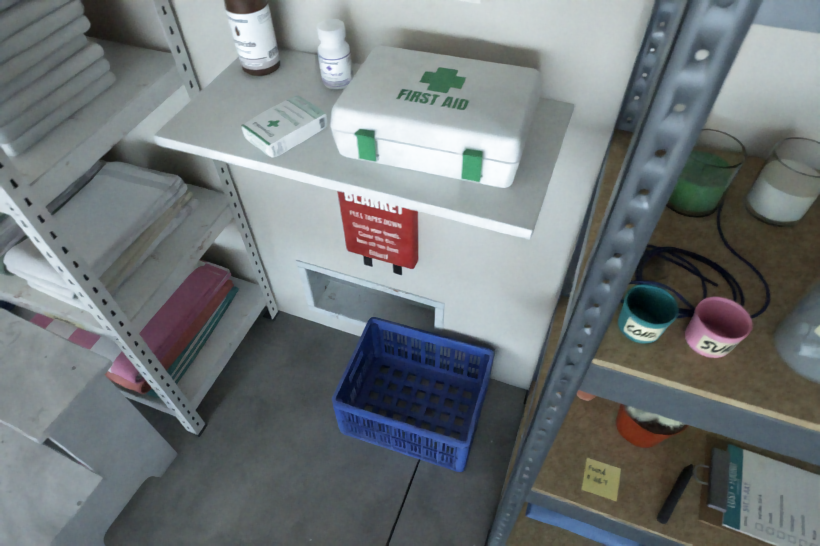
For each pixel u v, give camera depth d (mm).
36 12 852
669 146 393
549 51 837
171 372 1459
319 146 829
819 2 301
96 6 1104
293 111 840
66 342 1150
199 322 1529
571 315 574
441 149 733
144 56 1099
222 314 1623
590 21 783
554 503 982
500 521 1161
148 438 1363
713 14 322
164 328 1427
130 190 1255
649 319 647
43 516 1171
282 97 912
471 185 768
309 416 1570
